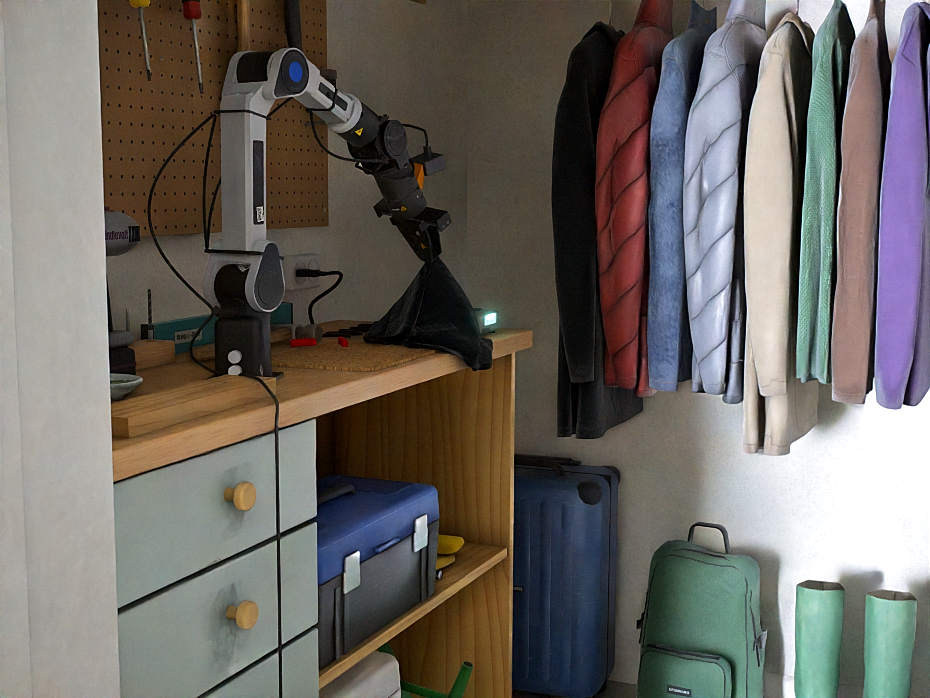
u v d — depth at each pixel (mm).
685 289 2402
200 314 2073
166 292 1987
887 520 2732
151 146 1897
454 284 2044
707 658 2646
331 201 2442
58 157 1058
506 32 2941
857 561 2768
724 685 2626
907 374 2204
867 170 2161
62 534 1089
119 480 1283
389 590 1923
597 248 2378
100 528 1134
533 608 2785
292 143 2258
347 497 1978
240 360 1654
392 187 1926
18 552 1025
